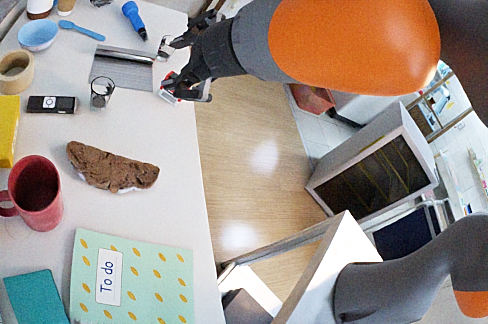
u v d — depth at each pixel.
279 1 0.199
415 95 2.635
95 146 0.426
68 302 0.279
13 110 0.299
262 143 1.868
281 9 0.196
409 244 1.482
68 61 0.462
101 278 0.322
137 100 0.527
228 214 1.427
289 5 0.189
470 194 2.757
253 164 1.718
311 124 2.399
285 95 2.390
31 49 0.385
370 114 2.723
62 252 0.312
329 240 0.659
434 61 0.147
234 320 0.886
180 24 0.754
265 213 1.575
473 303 0.282
